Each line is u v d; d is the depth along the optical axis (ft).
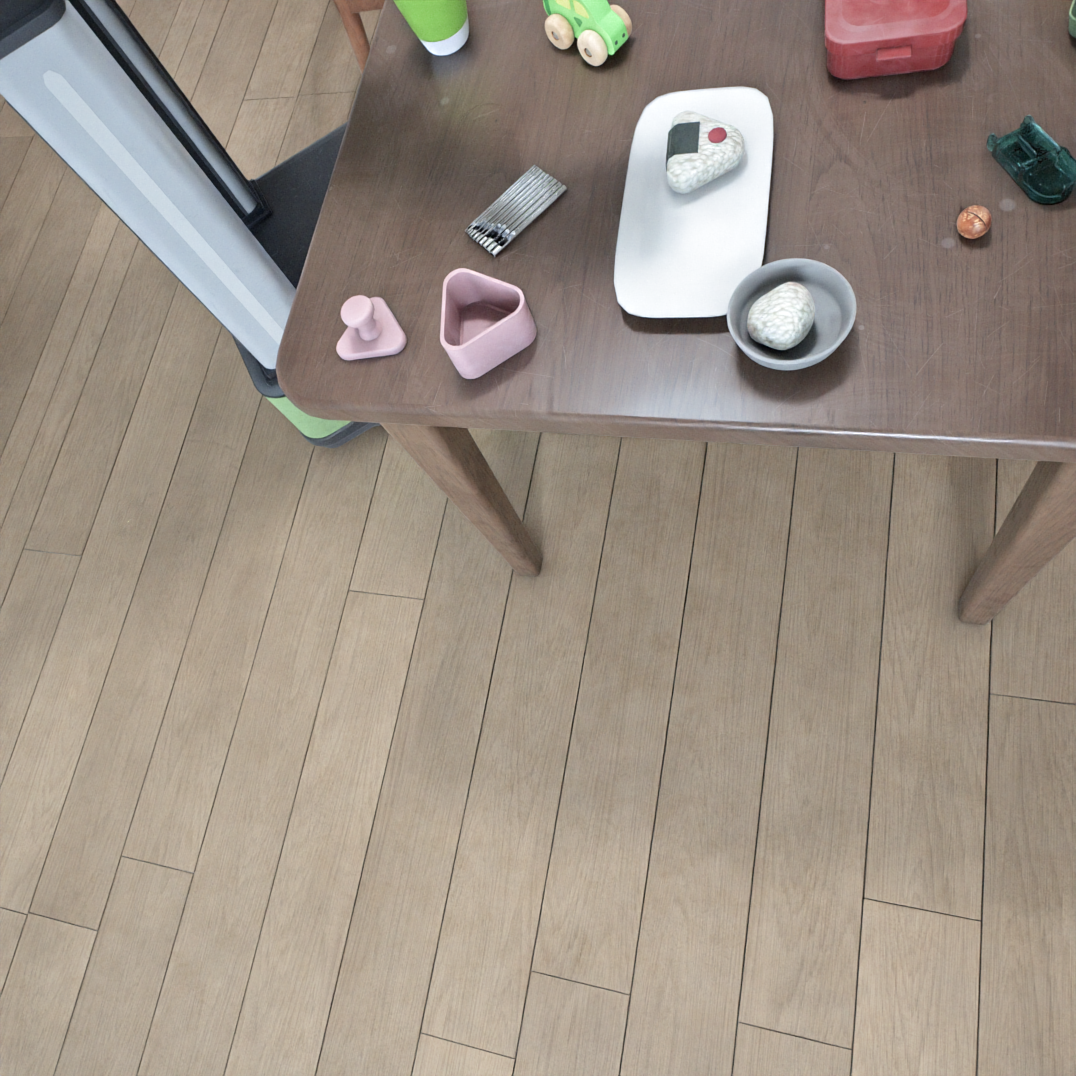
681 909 4.402
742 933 4.299
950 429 2.361
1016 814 4.180
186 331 6.529
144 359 6.540
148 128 3.568
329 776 5.093
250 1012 4.757
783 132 2.813
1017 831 4.156
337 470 5.786
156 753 5.422
